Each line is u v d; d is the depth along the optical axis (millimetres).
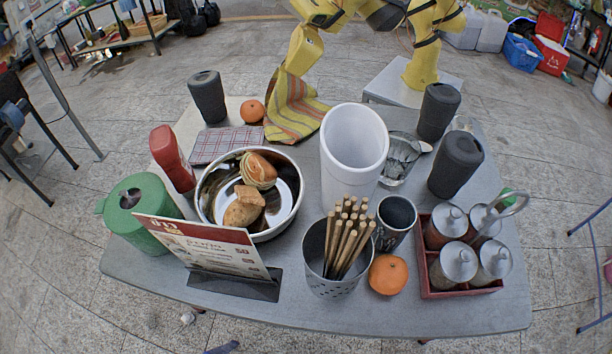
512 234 442
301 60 466
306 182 559
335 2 414
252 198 443
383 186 542
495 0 1888
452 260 344
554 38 1802
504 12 1941
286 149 624
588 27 1655
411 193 526
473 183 531
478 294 377
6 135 813
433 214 400
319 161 595
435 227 388
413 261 435
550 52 1758
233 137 648
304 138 644
